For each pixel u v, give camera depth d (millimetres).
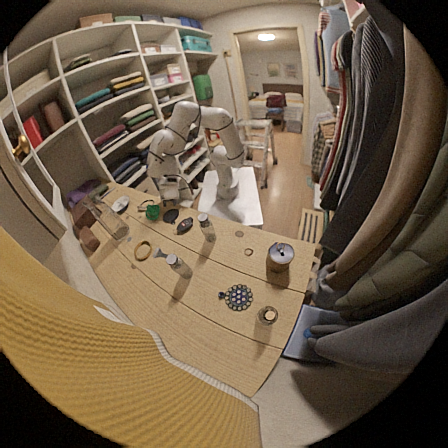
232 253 381
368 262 186
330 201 689
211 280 339
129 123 897
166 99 1153
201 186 1989
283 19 659
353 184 315
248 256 366
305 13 452
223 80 1697
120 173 990
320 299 723
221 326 254
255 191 803
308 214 1156
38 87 225
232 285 320
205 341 231
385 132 122
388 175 127
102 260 431
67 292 87
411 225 66
